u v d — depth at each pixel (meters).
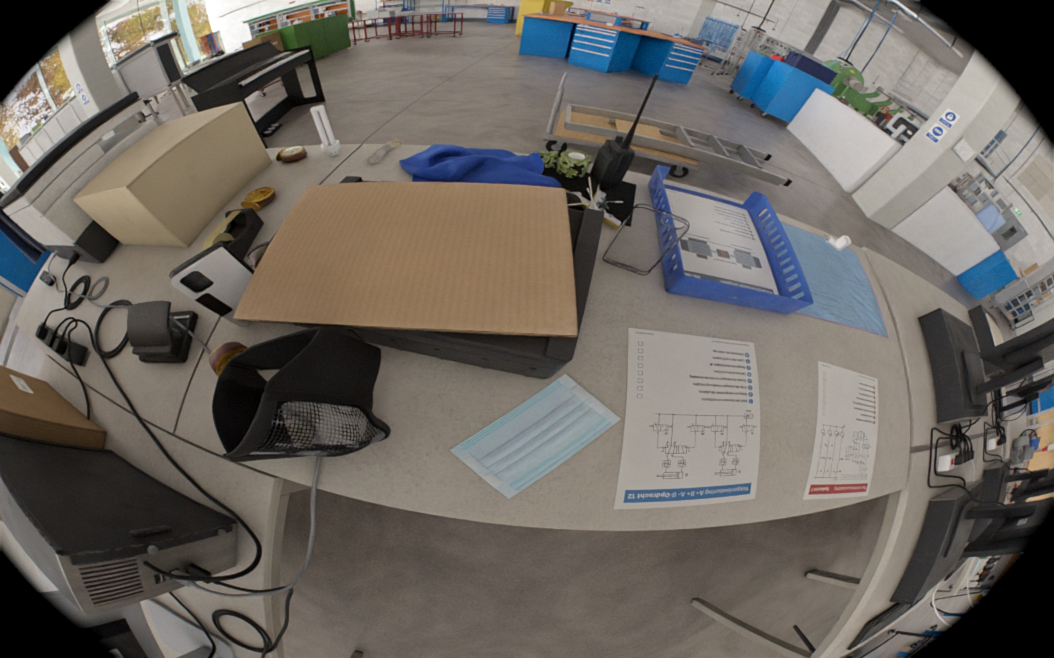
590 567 0.855
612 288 0.487
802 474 0.365
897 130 1.377
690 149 1.580
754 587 0.768
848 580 0.530
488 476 0.351
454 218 0.378
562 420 0.390
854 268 0.595
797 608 0.651
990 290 1.777
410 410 0.384
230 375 0.304
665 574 0.836
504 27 5.502
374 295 0.322
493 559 0.858
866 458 0.375
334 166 0.589
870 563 0.288
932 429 0.397
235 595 0.152
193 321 0.396
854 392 0.436
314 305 0.312
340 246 0.348
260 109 2.213
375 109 2.082
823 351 0.471
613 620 0.727
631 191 0.600
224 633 0.149
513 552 0.876
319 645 0.536
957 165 0.927
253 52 1.191
